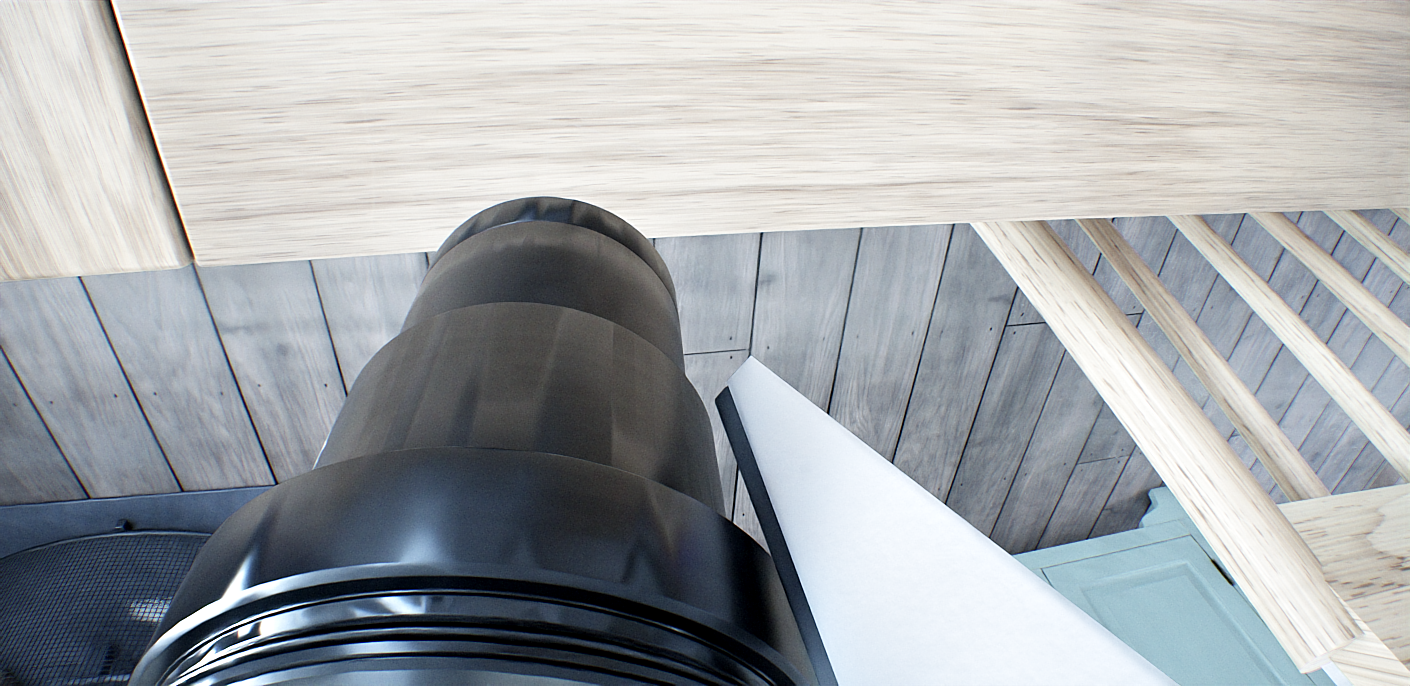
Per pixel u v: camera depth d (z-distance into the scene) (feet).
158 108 0.477
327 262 3.151
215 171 0.511
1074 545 5.109
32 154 0.472
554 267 0.233
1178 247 4.179
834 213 0.644
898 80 0.586
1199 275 4.353
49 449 3.349
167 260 0.538
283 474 3.740
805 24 0.546
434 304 0.228
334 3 0.469
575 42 0.519
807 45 0.555
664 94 0.554
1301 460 0.876
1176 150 0.683
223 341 3.246
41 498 3.497
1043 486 5.212
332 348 3.393
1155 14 0.597
